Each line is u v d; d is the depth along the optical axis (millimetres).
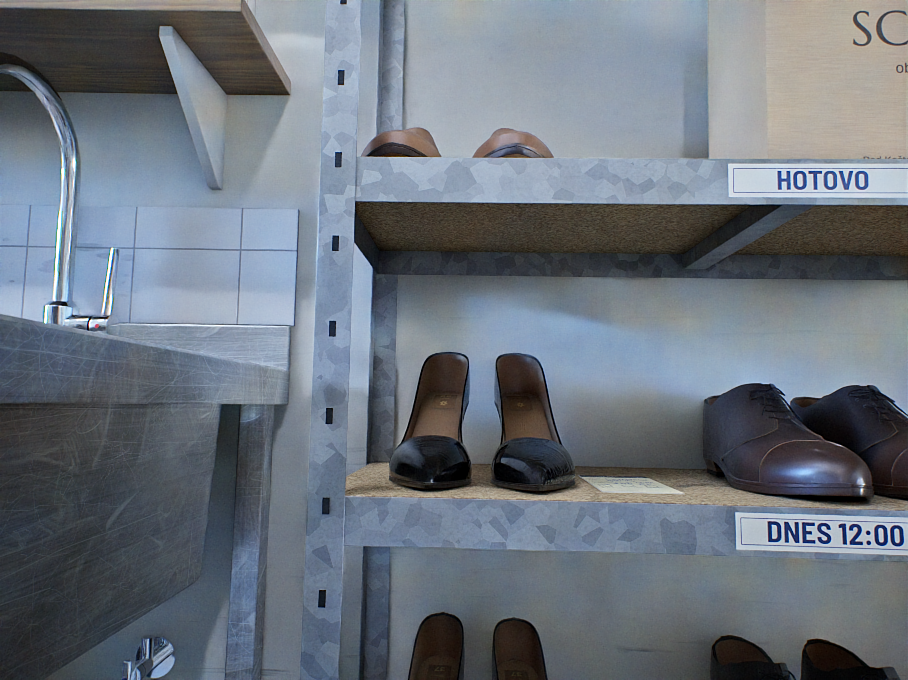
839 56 659
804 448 595
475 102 931
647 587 863
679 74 927
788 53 661
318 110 937
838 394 741
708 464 802
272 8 953
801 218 720
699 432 880
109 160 938
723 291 897
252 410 839
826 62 659
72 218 871
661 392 886
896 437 648
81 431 491
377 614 862
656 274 892
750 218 678
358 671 863
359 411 895
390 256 904
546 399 779
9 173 940
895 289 891
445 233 807
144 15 753
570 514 548
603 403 887
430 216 735
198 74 844
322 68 942
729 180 570
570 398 889
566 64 933
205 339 894
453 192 577
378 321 898
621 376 890
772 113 656
